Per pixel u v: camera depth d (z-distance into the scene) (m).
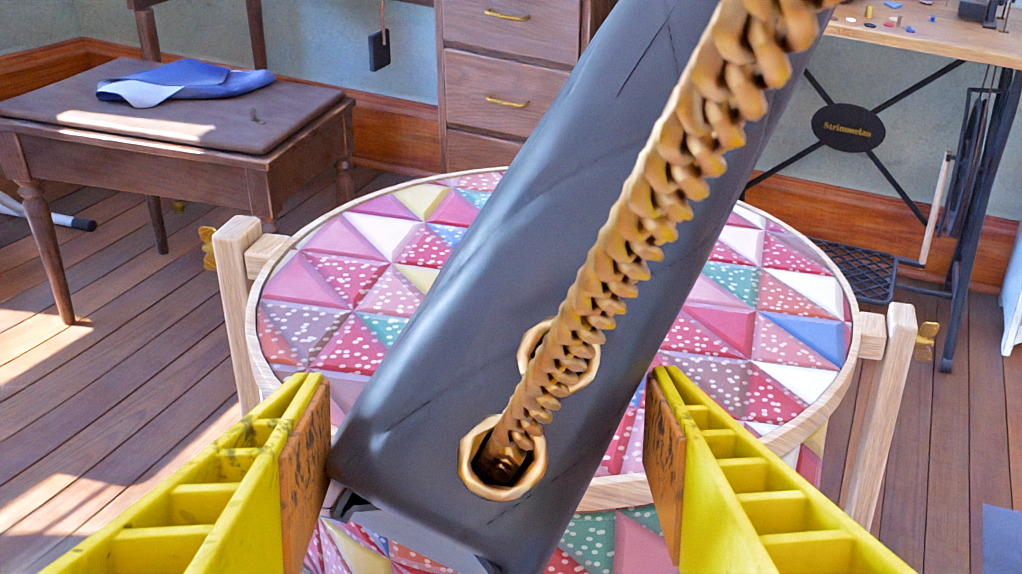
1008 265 2.514
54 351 1.851
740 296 0.825
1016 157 2.443
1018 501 1.877
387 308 0.736
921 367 2.233
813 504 0.113
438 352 0.140
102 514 1.531
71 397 1.753
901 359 0.807
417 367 0.140
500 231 0.150
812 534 0.105
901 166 2.501
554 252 0.146
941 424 2.054
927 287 2.573
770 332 0.782
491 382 0.140
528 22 1.961
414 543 0.197
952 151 2.461
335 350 0.682
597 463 0.148
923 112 2.425
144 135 1.705
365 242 0.814
